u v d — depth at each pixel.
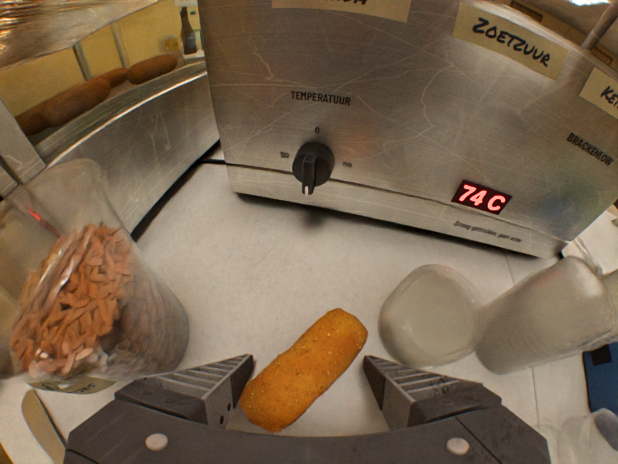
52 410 0.076
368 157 0.168
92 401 0.093
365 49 0.108
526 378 0.112
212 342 0.144
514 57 0.076
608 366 0.077
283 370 0.111
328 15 0.096
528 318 0.094
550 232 0.156
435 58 0.098
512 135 0.113
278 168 0.198
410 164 0.161
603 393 0.069
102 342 0.060
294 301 0.171
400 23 0.089
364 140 0.158
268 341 0.148
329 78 0.128
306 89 0.138
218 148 0.329
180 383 0.070
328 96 0.138
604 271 0.178
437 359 0.110
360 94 0.132
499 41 0.074
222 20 0.105
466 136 0.129
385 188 0.186
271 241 0.210
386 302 0.163
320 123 0.156
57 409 0.078
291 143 0.175
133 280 0.091
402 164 0.164
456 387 0.068
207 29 0.110
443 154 0.146
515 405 0.099
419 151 0.151
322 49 0.114
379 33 0.098
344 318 0.137
